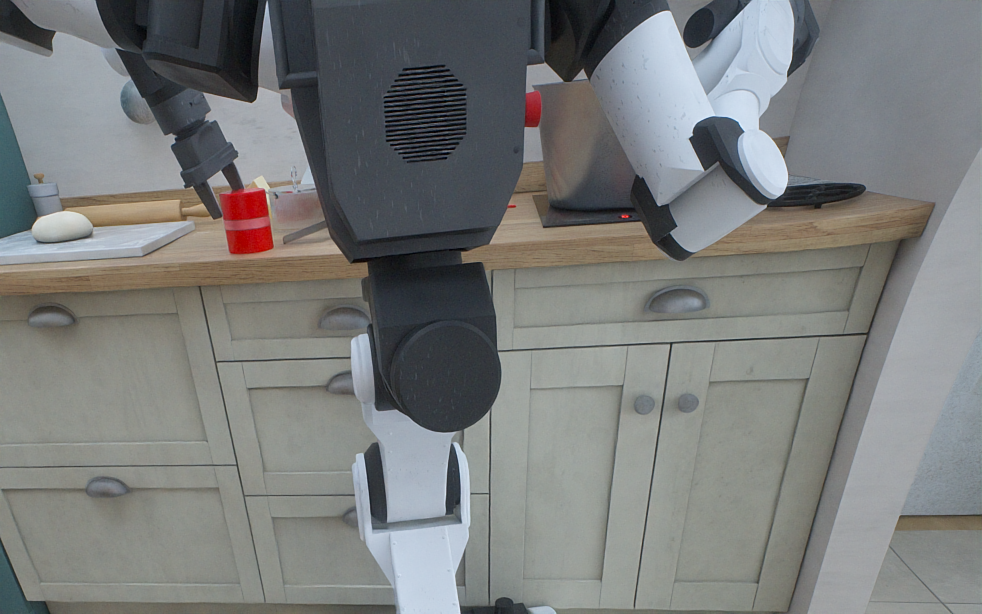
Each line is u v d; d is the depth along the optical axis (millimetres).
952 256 1077
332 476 1474
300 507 1524
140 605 1812
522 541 1498
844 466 1279
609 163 1268
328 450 1452
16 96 1709
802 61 1071
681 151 785
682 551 1472
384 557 1256
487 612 1484
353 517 1497
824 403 1270
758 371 1256
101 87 1673
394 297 789
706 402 1303
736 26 920
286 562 1617
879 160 1217
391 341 777
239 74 798
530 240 1160
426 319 775
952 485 1978
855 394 1244
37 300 1357
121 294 1329
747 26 901
